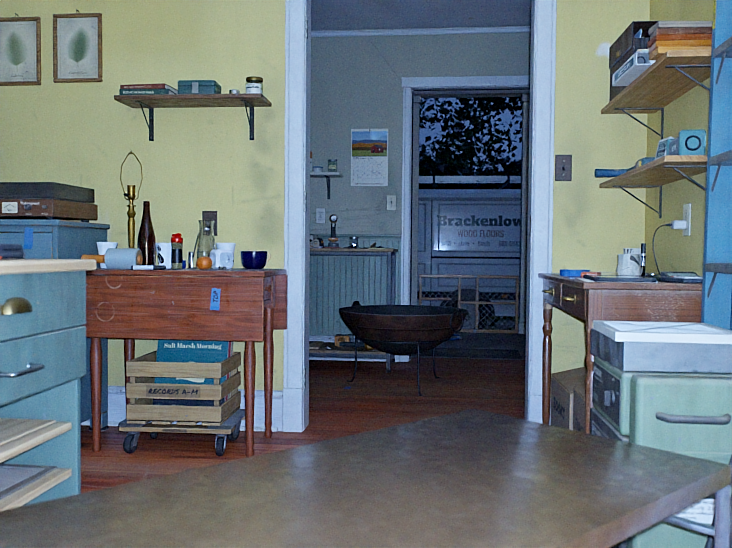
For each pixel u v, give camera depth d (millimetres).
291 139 3186
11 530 953
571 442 1425
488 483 1166
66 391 1653
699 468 1258
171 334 2770
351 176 5349
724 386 1603
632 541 1647
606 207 3075
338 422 3414
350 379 4572
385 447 1376
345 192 5368
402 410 3686
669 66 2189
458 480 1180
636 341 1695
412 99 5338
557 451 1359
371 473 1213
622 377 1698
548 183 3079
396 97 5306
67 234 2889
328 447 1372
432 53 5268
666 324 1942
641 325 1872
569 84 3073
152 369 2818
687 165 2189
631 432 1664
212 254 2930
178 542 919
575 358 3109
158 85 3083
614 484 1167
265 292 2983
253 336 2737
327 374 4751
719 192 2004
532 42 3136
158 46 3252
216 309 2743
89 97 3293
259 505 1055
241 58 3215
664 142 2388
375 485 1151
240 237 3243
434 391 4200
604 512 1039
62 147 3314
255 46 3207
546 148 3075
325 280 5403
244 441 3057
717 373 1693
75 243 2953
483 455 1327
